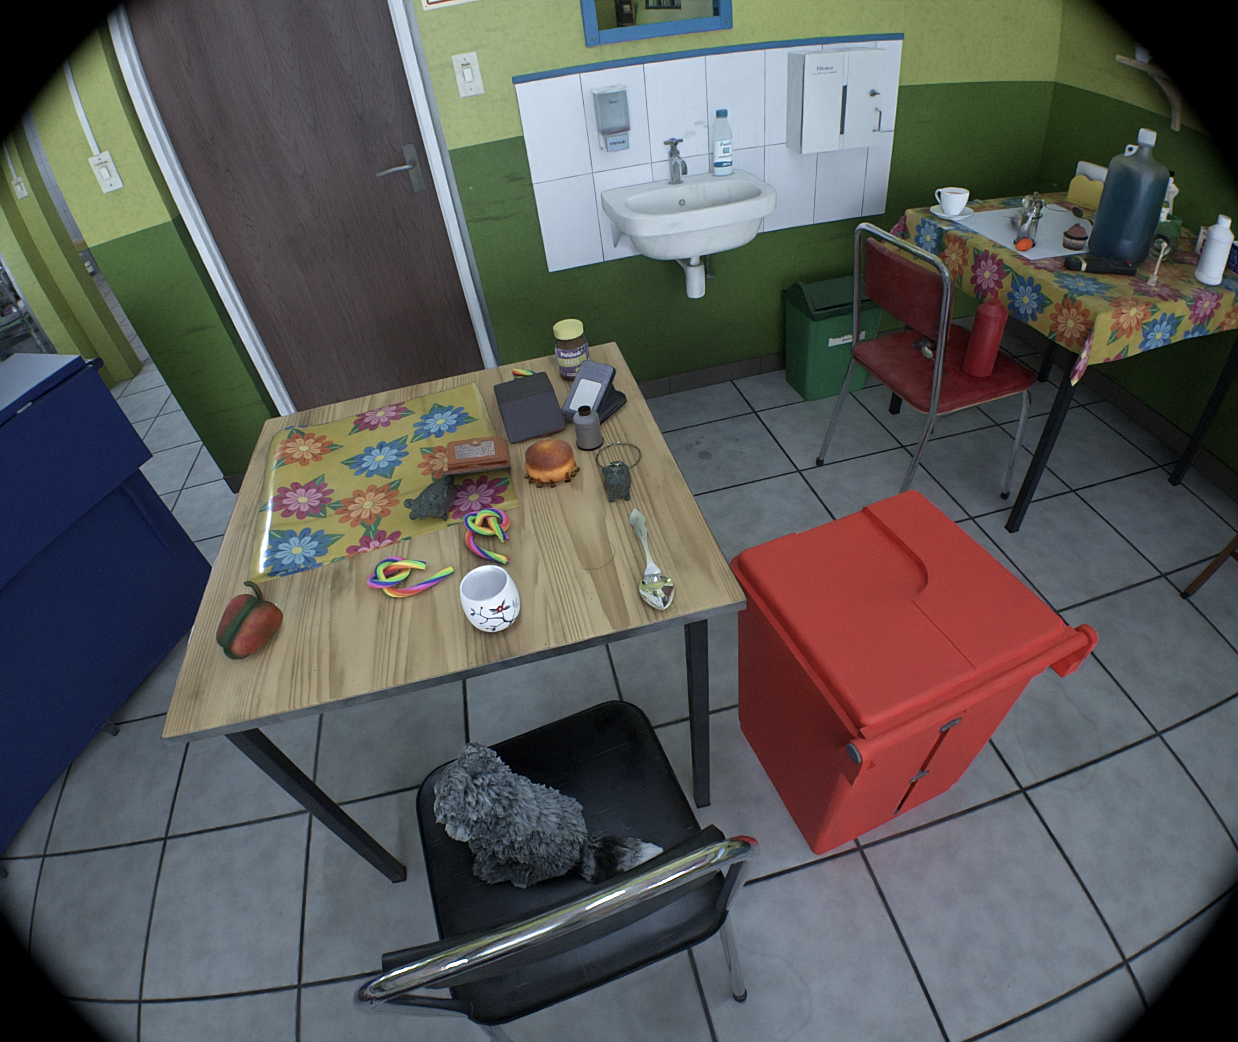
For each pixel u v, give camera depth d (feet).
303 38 5.314
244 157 5.876
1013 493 6.399
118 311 15.224
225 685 2.685
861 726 2.790
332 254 6.736
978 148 7.100
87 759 5.281
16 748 4.516
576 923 1.622
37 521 4.387
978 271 5.322
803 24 5.891
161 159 5.510
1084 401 7.424
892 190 7.290
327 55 5.466
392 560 3.070
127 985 3.800
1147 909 3.459
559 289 7.310
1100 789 4.109
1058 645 2.909
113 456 4.900
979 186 7.443
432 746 5.085
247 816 4.769
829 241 7.592
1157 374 6.560
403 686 2.600
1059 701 4.659
